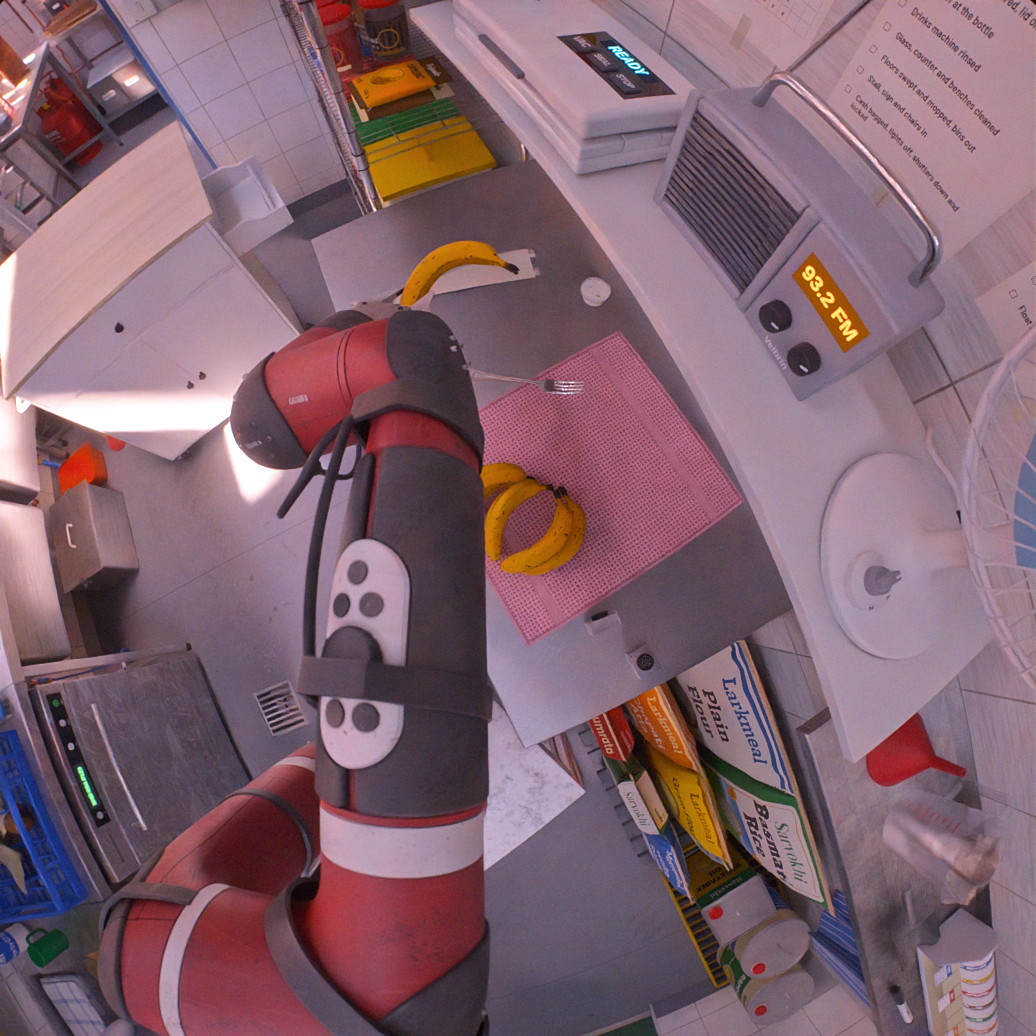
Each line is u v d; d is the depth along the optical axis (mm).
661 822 1164
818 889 852
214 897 184
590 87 329
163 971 134
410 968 154
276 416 296
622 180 407
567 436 843
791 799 889
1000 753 385
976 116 184
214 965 144
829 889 1038
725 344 384
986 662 396
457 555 231
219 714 1632
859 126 284
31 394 913
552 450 840
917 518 330
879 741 340
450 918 172
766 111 259
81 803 795
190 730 1383
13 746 722
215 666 1656
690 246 397
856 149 212
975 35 146
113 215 915
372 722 188
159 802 1064
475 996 164
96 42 1614
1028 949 320
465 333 871
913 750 421
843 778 468
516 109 422
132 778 1013
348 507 238
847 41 233
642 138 365
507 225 906
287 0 894
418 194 1000
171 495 1740
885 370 385
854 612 337
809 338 319
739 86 376
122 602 1680
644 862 1437
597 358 863
